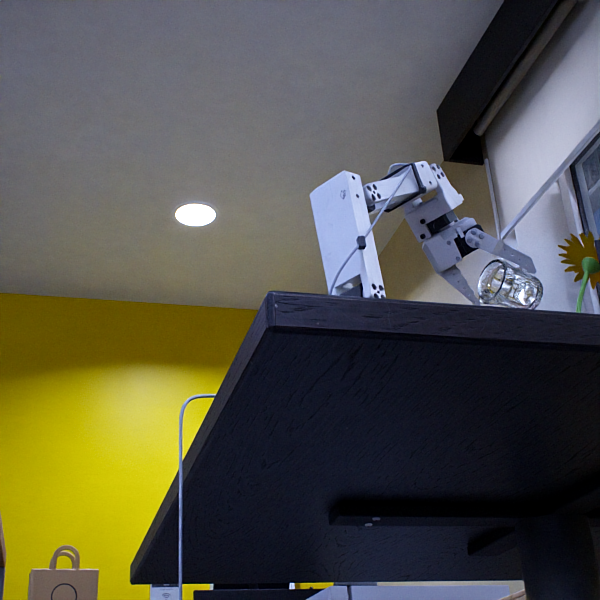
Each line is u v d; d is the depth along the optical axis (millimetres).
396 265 4611
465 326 584
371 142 3982
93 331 5034
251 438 721
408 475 839
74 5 3184
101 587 4461
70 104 3646
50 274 4847
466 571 1284
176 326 5176
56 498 4591
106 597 4447
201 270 4902
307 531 1013
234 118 3783
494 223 3607
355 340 567
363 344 573
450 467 824
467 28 3395
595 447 795
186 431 4920
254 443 733
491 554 1125
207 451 744
